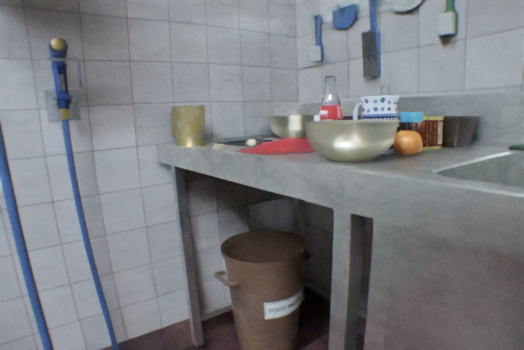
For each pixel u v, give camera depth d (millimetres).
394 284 433
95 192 1042
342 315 532
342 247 510
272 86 1389
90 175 1024
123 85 1036
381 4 1036
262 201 1459
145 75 1073
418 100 982
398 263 423
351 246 500
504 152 665
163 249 1220
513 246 267
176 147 956
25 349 974
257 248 1343
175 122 1058
